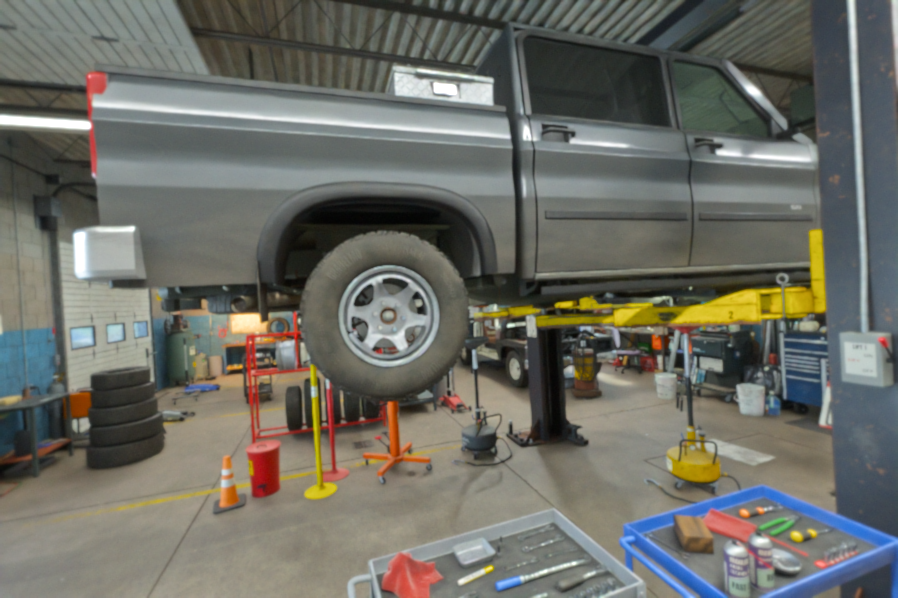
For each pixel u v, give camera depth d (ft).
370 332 5.948
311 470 14.311
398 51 14.031
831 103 6.390
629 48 7.654
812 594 4.064
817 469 12.205
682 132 7.818
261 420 21.052
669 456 11.837
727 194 7.879
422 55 14.372
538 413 15.909
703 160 7.641
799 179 8.557
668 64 7.930
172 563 9.454
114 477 14.710
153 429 16.662
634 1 12.106
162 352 32.071
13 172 17.278
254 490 12.518
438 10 11.973
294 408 17.338
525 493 11.781
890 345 5.853
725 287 9.817
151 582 8.826
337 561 9.174
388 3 11.574
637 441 15.232
